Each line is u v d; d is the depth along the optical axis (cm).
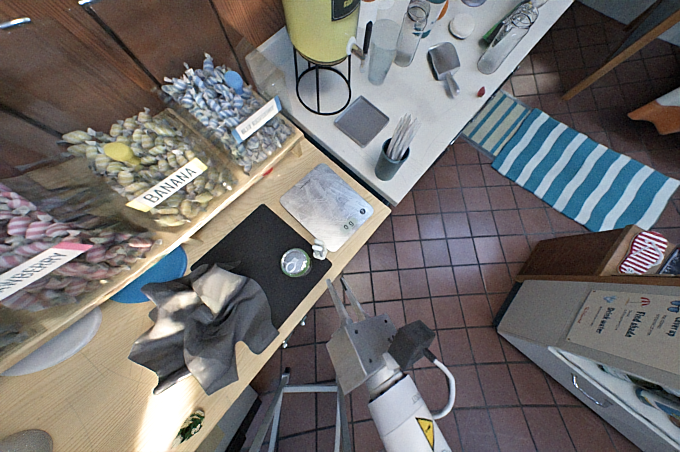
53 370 51.1
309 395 130.5
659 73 214.3
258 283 57.4
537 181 180.1
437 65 78.9
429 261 157.2
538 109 197.2
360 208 64.0
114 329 53.1
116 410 50.2
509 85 203.1
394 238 158.9
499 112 194.9
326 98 71.9
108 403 50.3
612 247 126.7
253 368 53.3
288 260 48.0
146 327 53.6
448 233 164.0
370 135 69.8
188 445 49.7
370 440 128.9
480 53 82.2
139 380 51.4
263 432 83.0
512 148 186.2
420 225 163.3
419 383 137.8
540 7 88.5
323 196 63.7
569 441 140.4
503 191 177.3
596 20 224.5
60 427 49.4
